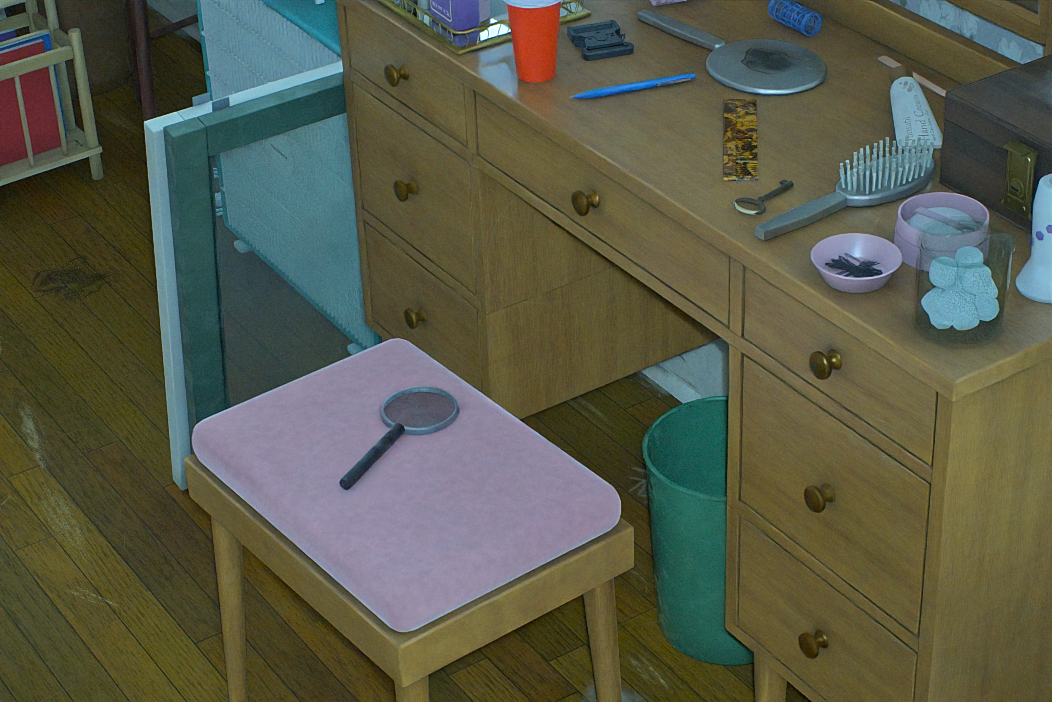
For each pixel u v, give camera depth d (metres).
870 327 1.965
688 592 2.655
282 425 2.385
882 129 2.283
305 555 2.273
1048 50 2.215
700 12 2.546
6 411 3.242
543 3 2.408
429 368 2.468
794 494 2.187
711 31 2.502
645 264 2.283
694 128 2.302
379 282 2.870
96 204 3.767
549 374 2.740
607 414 3.173
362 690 2.694
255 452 2.345
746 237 2.107
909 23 2.401
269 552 2.325
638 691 2.672
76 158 3.794
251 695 2.694
